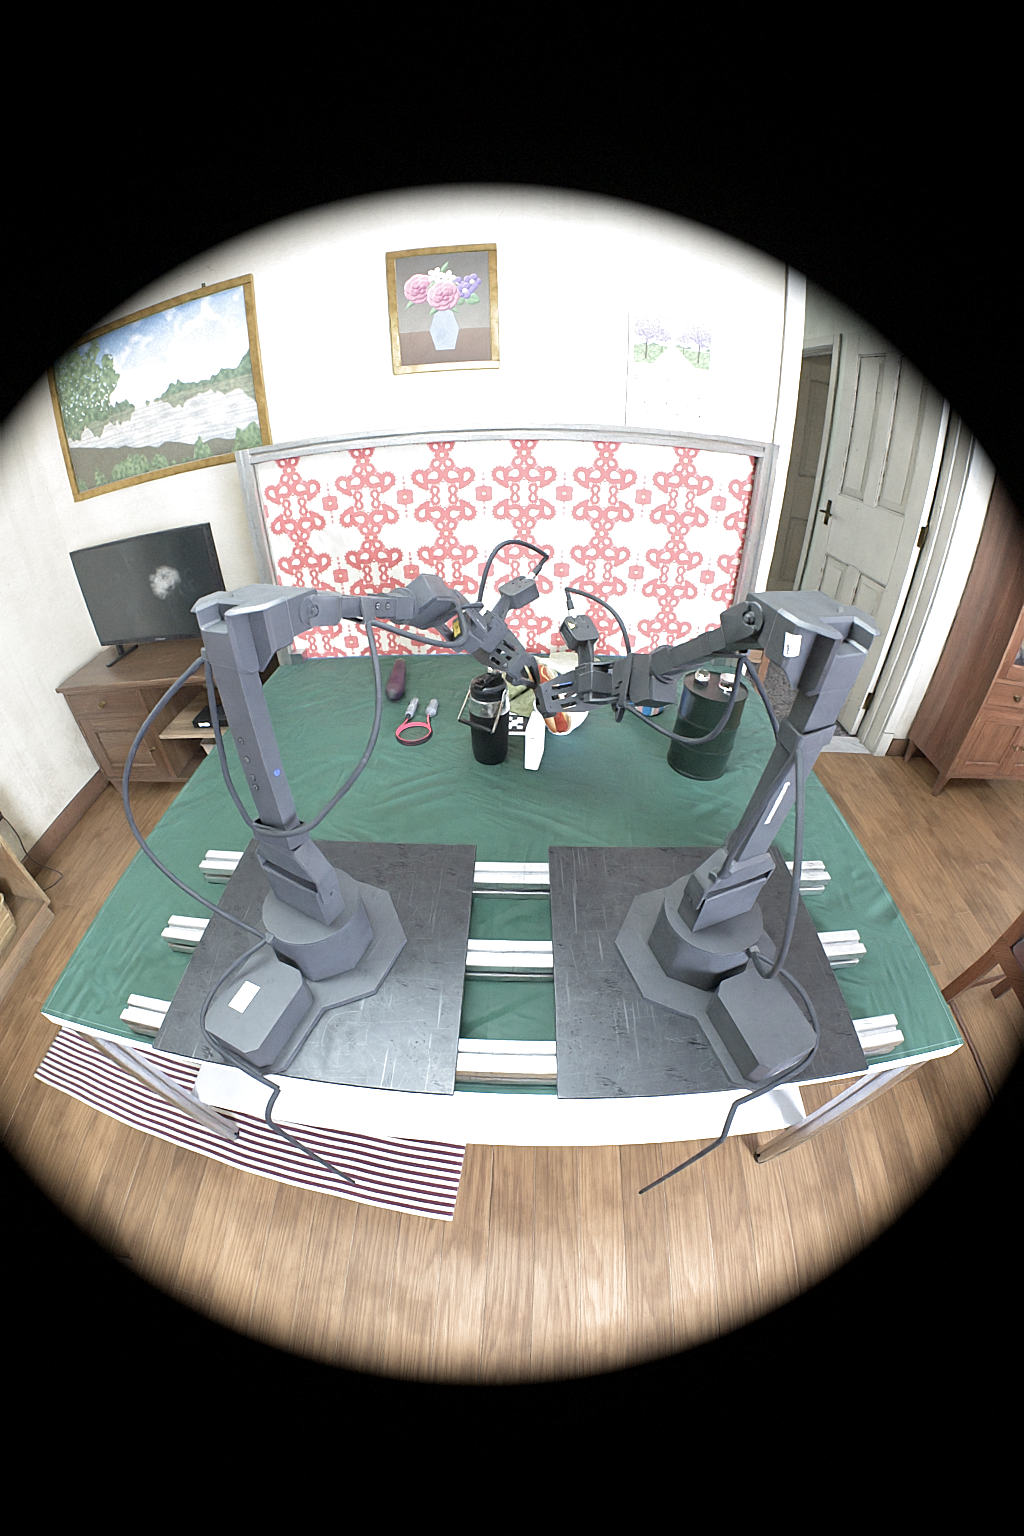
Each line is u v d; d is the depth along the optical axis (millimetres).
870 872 748
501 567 1277
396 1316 731
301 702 1258
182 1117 1049
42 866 1747
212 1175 948
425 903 695
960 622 1674
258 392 1413
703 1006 543
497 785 969
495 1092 529
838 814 866
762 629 357
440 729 1130
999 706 1581
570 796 937
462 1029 594
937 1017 526
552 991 631
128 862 1784
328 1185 953
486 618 725
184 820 912
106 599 1692
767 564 1704
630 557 1234
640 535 1195
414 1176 980
